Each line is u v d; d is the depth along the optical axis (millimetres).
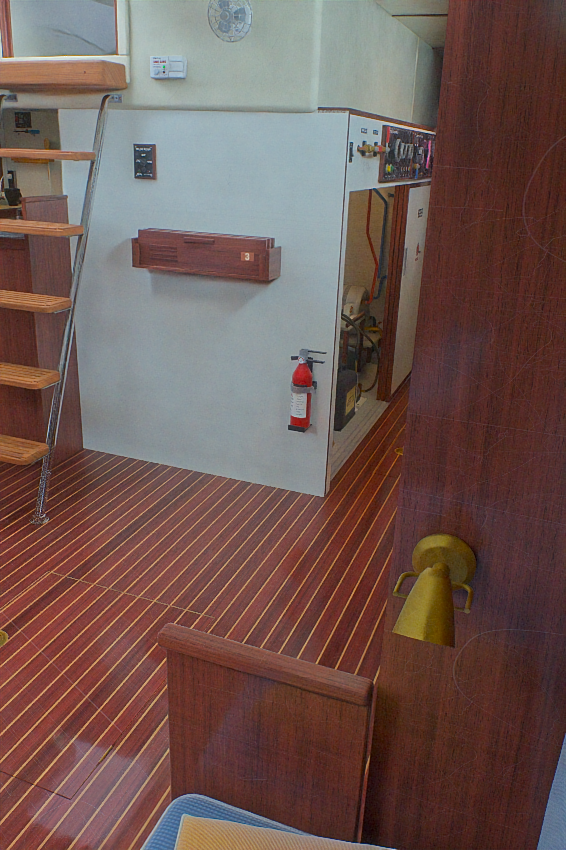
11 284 2815
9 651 1938
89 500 2778
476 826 919
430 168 3780
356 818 958
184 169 2643
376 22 2882
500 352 715
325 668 910
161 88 2553
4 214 3927
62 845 1403
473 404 742
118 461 3128
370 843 997
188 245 2621
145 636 2022
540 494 747
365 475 3086
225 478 3008
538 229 666
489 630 820
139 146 2661
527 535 767
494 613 811
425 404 761
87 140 2747
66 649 1956
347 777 939
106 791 1528
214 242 2580
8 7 2697
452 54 644
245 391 2853
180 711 1012
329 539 2567
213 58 2451
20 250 2747
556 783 752
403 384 4319
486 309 707
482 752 879
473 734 875
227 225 2653
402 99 3502
